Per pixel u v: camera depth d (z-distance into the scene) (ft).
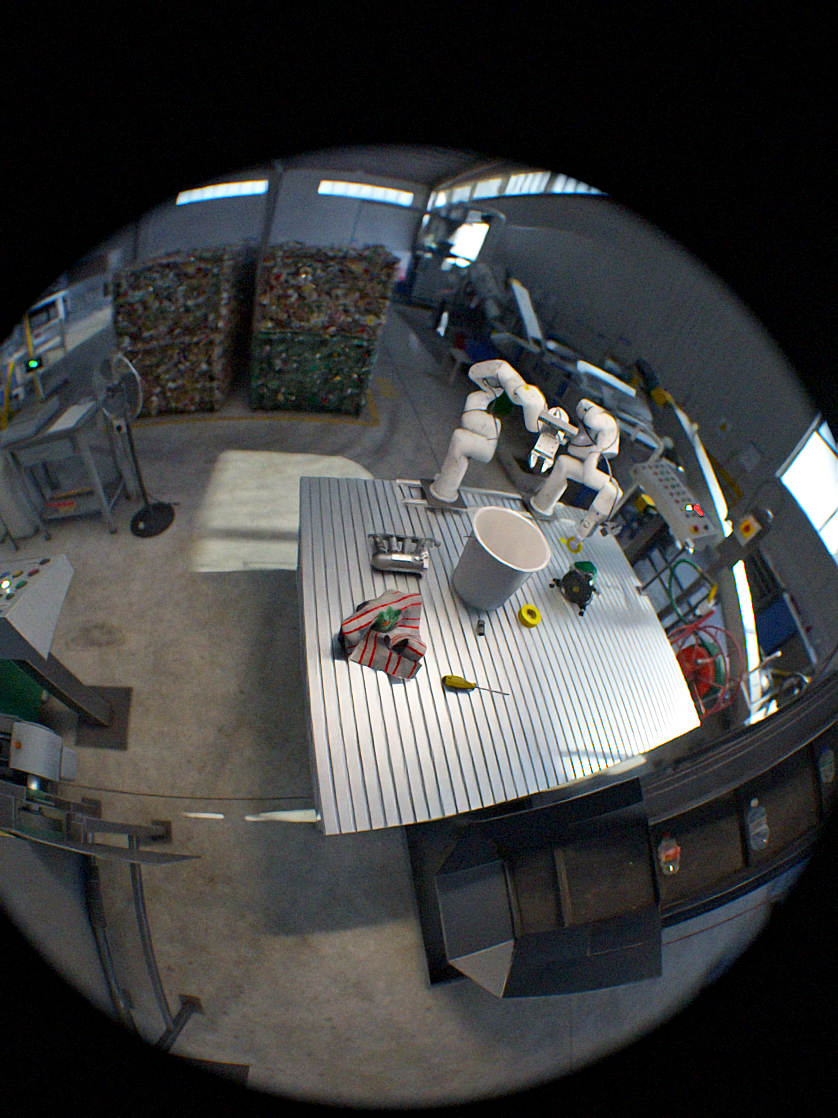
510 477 10.498
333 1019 3.009
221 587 6.264
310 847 4.472
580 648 4.204
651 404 8.280
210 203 29.326
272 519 7.373
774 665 9.059
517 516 3.846
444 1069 2.552
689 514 6.139
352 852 4.563
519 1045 2.873
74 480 6.765
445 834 5.445
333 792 2.817
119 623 5.384
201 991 2.780
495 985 2.927
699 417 12.339
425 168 26.480
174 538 6.568
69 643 4.897
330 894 4.165
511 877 4.118
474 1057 2.730
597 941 2.870
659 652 4.599
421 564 3.960
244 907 3.764
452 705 3.431
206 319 6.647
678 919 2.515
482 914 3.769
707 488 6.913
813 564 7.473
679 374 12.610
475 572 3.734
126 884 3.367
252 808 4.562
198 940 3.274
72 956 1.166
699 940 4.007
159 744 4.634
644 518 9.542
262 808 4.600
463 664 3.695
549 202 14.790
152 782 4.316
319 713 3.105
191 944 3.202
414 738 3.221
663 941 4.098
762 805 2.430
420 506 4.833
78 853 1.976
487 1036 3.023
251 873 4.064
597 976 2.352
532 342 13.815
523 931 3.758
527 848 4.182
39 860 1.406
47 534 5.618
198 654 5.528
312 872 4.284
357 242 47.375
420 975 3.663
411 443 10.182
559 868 3.829
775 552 9.556
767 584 9.489
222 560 6.565
